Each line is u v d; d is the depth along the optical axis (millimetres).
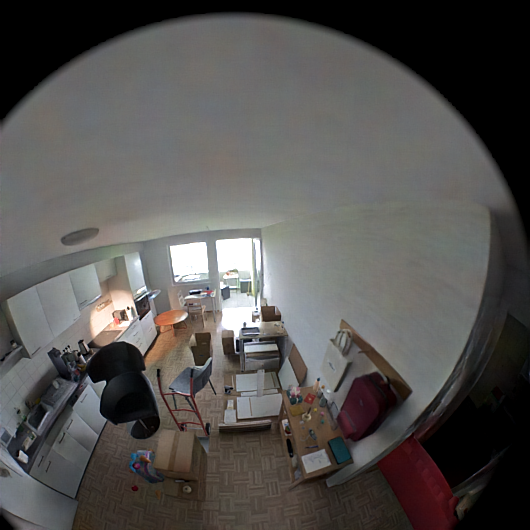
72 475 789
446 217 231
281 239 2665
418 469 436
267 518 877
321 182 561
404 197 400
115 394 1877
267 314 3516
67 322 1598
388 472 757
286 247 2469
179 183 579
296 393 1422
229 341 3287
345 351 1139
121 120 124
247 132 251
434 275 380
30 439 534
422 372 453
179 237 4357
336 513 740
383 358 744
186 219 1725
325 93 82
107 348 1830
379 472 963
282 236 2587
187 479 1093
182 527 768
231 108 161
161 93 91
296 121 187
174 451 1122
